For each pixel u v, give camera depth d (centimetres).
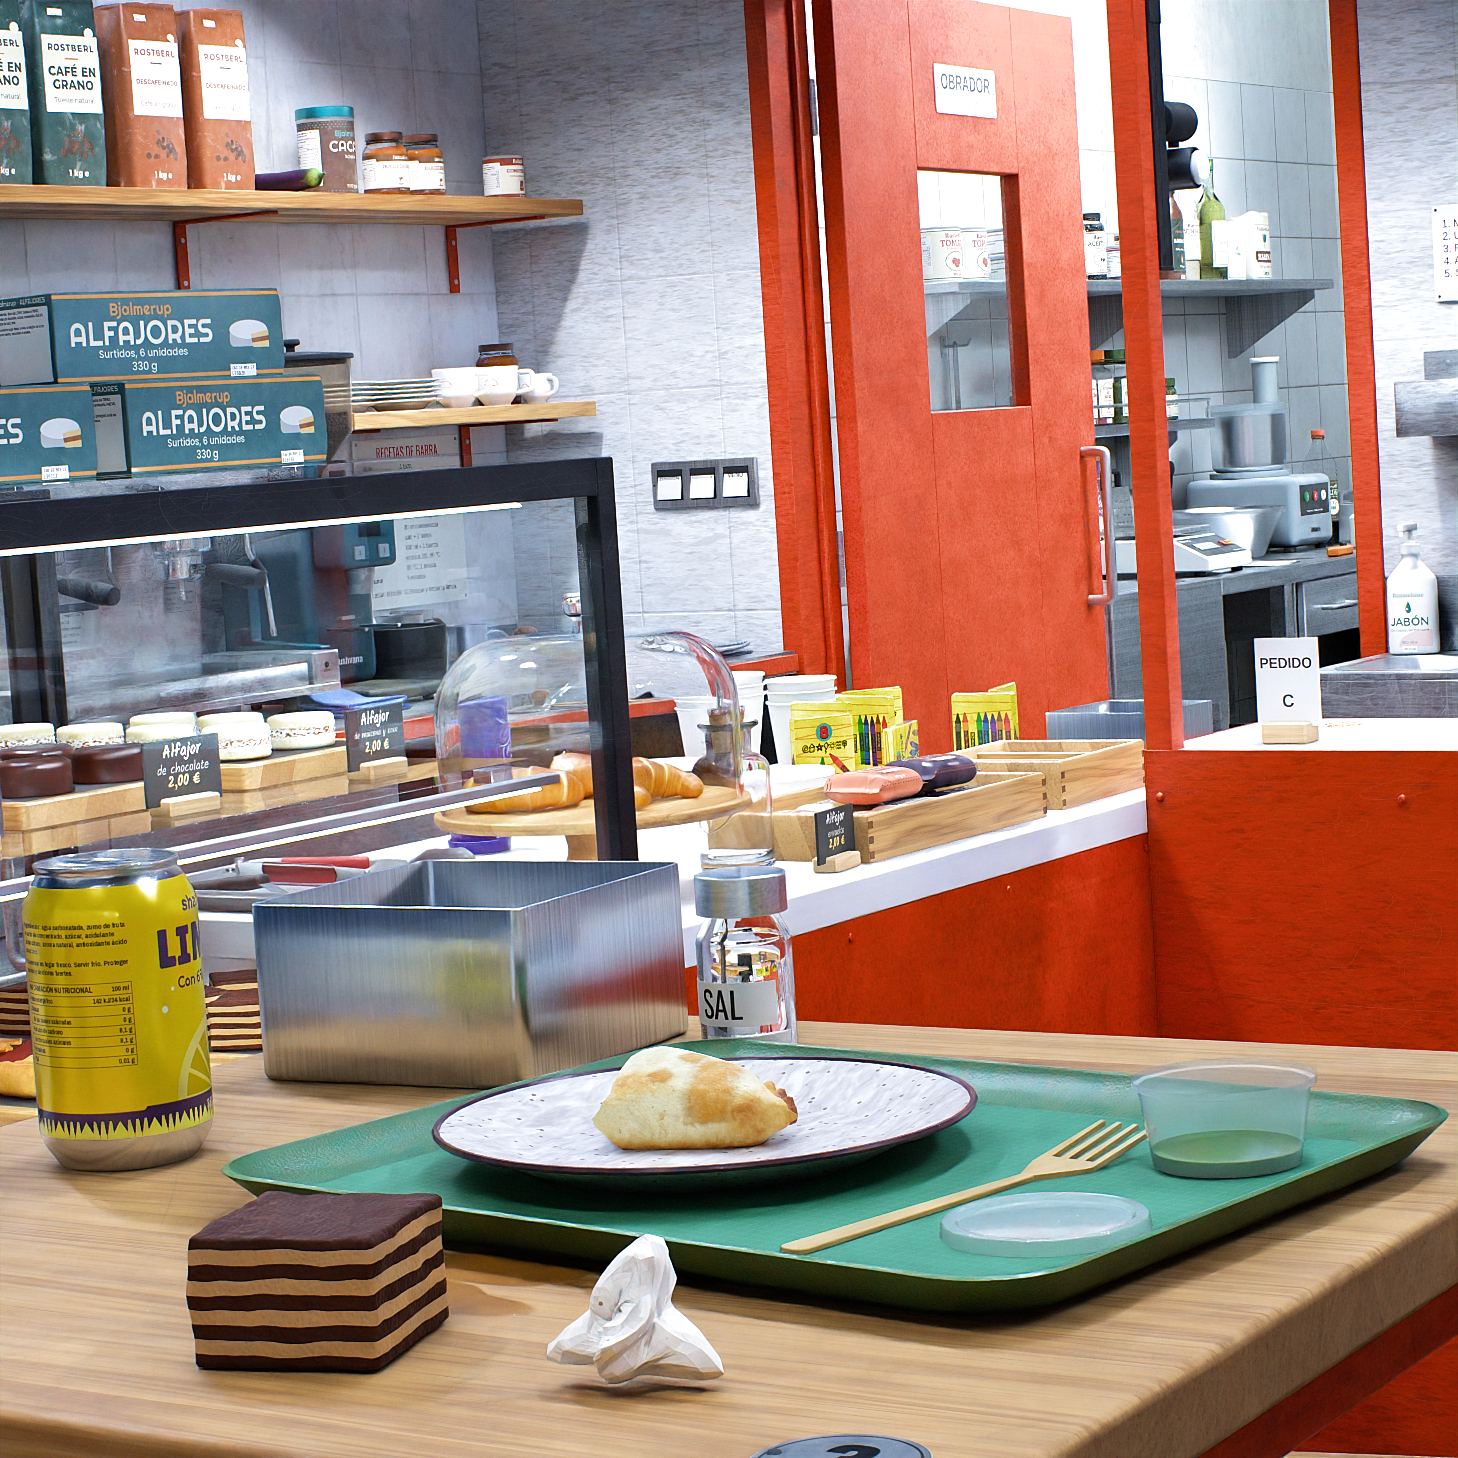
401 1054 143.0
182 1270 113.4
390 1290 100.4
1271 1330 99.5
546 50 629.8
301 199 560.1
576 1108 128.4
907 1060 133.6
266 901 147.0
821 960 304.6
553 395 637.2
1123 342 850.2
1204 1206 110.5
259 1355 100.3
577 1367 98.8
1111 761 360.6
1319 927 347.0
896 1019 315.2
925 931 319.5
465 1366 99.6
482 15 636.9
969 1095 122.6
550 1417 94.0
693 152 614.6
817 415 614.0
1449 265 538.7
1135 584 761.8
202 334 277.6
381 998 143.2
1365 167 545.4
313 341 599.1
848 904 308.4
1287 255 929.6
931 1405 92.8
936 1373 95.9
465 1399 96.2
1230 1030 353.7
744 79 607.1
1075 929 343.6
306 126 576.9
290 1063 145.8
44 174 524.8
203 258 576.0
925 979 319.5
